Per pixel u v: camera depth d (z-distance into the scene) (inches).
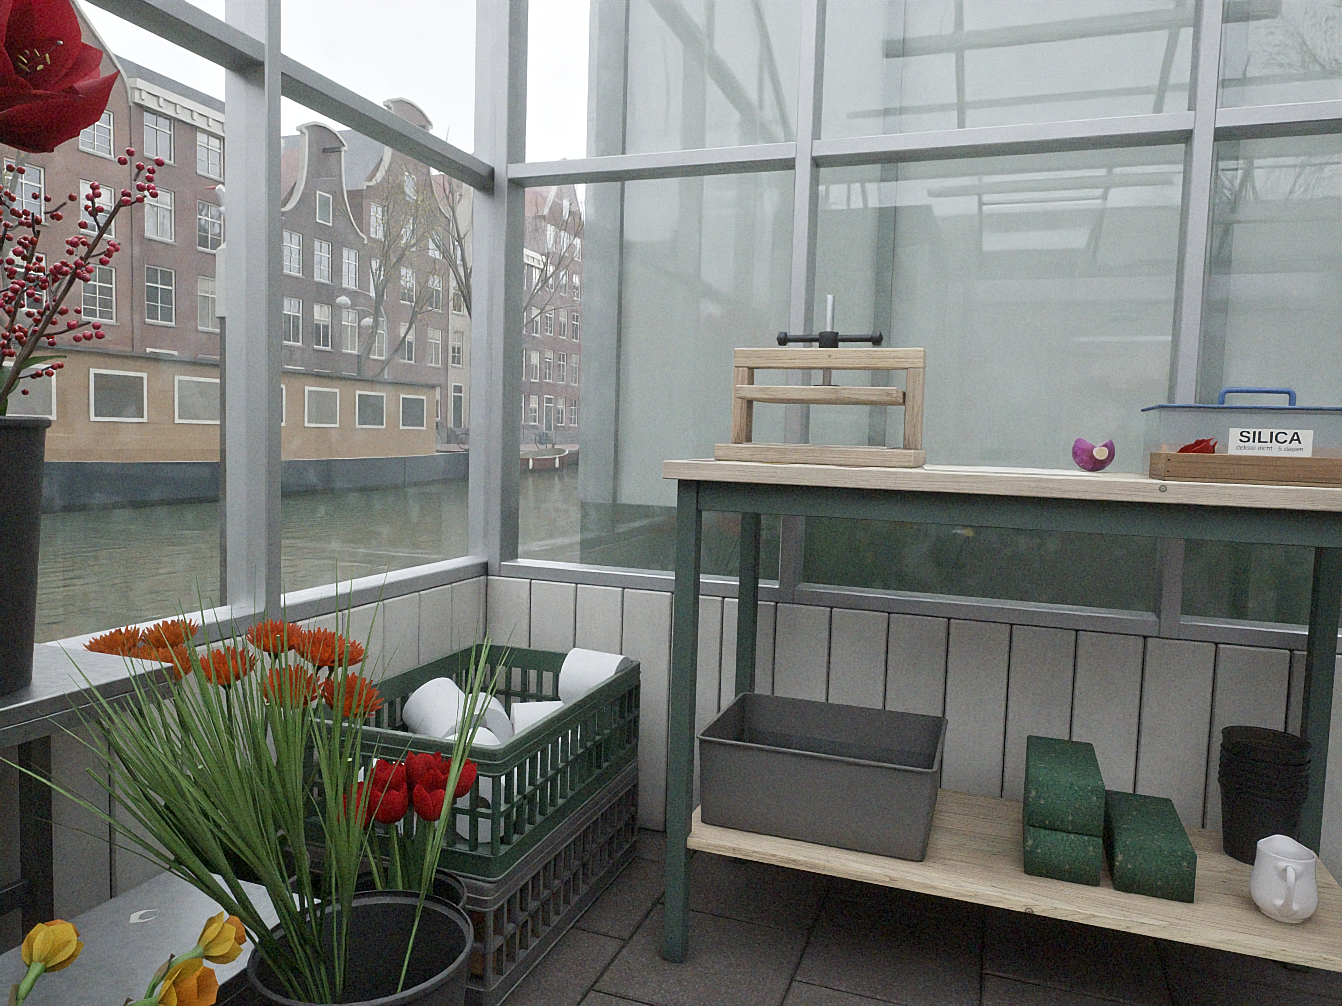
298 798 29.46
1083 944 65.70
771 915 68.38
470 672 41.78
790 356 64.76
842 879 74.30
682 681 60.44
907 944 64.97
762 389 61.95
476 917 65.71
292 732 32.87
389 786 47.86
